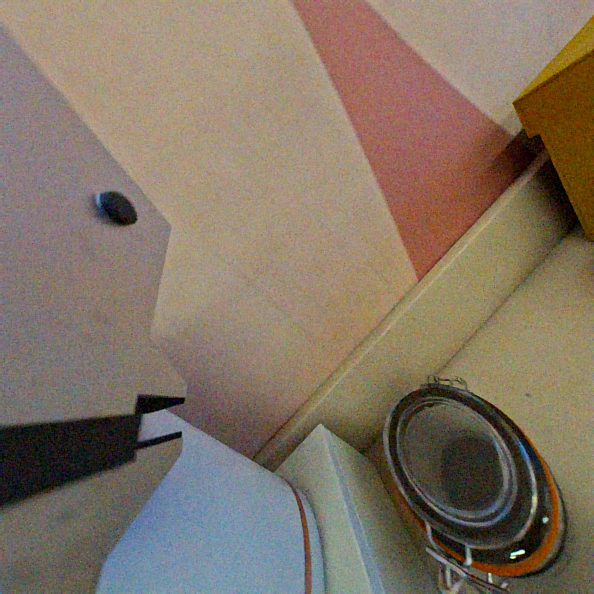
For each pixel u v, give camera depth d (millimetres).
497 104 180
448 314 183
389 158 168
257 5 133
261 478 107
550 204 187
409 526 134
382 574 89
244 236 154
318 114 151
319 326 178
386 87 158
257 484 101
